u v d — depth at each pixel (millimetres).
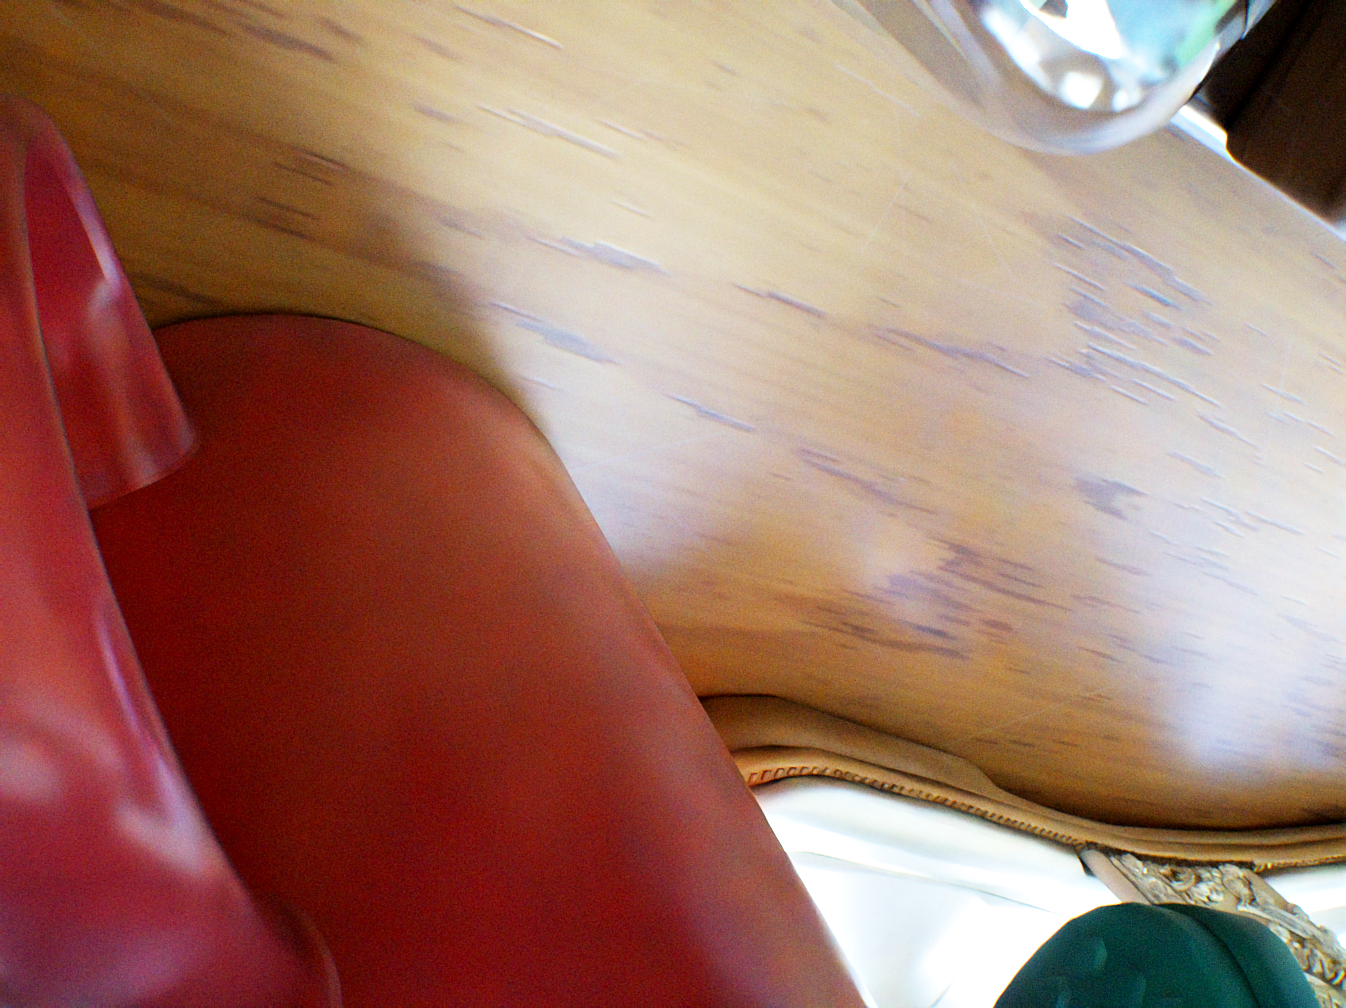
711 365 169
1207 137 162
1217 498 214
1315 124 149
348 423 131
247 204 139
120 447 120
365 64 136
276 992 75
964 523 197
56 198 113
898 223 167
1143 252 183
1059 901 225
